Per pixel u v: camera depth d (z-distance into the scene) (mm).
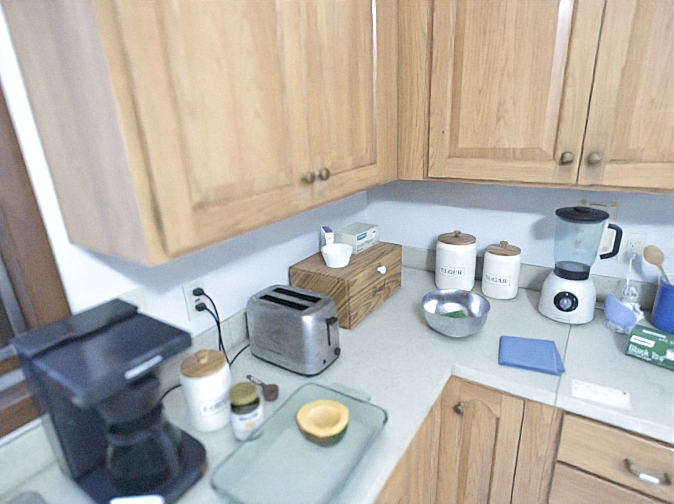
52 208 805
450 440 1278
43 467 847
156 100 618
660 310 1241
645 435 944
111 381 620
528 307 1432
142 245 673
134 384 670
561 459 1060
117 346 696
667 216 1277
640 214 1315
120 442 709
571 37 1018
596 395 987
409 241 1826
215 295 1198
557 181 1133
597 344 1195
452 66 1200
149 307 1020
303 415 879
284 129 882
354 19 1030
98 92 605
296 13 846
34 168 769
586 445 1010
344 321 1333
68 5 579
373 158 1239
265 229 1336
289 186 917
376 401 1002
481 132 1207
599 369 1083
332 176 1053
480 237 1637
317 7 911
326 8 929
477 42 1139
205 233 735
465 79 1186
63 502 772
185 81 659
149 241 667
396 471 915
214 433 924
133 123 615
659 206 1281
